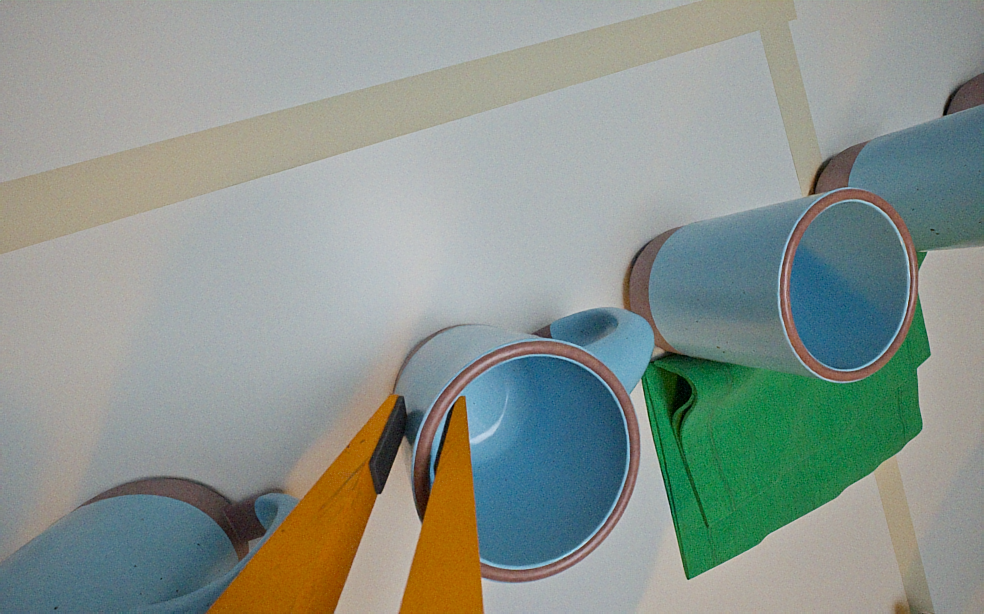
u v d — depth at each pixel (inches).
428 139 8.75
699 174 10.74
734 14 10.78
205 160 7.62
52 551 5.16
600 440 6.37
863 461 12.62
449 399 4.90
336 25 8.14
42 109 6.94
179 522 6.38
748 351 7.38
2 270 6.90
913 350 12.96
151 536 5.84
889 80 12.51
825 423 12.02
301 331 8.24
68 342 7.20
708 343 8.16
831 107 11.91
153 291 7.51
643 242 10.37
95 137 7.16
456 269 9.06
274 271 8.05
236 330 7.92
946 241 9.65
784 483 11.91
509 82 9.17
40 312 7.07
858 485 13.03
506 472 8.04
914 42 12.73
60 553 5.11
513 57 9.17
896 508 13.58
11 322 6.97
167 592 5.27
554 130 9.54
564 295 9.83
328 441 8.49
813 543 12.59
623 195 10.14
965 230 9.13
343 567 4.05
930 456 13.95
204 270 7.72
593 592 10.47
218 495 7.63
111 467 7.47
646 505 10.79
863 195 6.65
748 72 11.01
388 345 8.73
